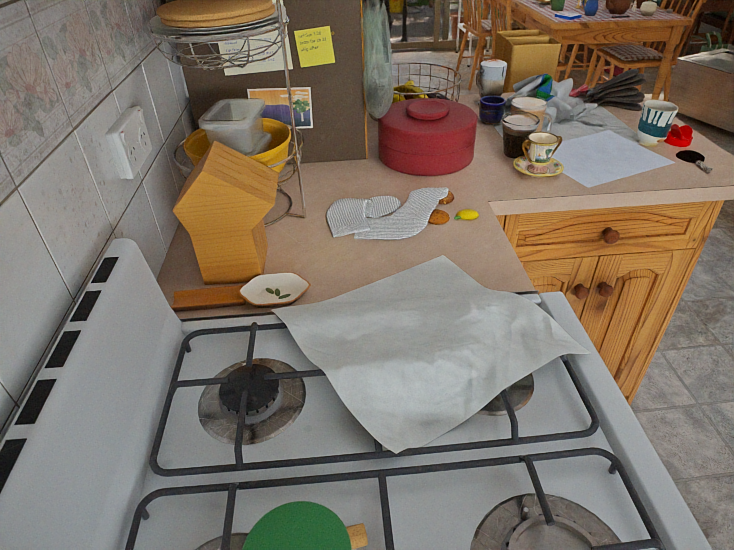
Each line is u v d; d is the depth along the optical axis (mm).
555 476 550
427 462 569
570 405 624
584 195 1073
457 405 610
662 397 1709
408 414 609
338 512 526
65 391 462
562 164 1148
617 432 577
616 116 1417
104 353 537
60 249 579
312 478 532
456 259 901
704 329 1957
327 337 701
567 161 1197
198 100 1113
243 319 750
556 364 677
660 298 1323
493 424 606
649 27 3049
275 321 746
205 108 1125
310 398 646
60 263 577
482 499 532
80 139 642
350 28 1049
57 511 421
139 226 818
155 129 923
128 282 615
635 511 514
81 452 468
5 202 487
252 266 845
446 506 528
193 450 590
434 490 542
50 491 417
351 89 1128
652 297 1322
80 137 643
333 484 551
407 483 550
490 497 534
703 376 1773
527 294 776
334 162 1229
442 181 1135
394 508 528
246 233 804
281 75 1096
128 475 536
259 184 797
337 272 882
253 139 1064
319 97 1133
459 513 521
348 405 593
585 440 584
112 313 566
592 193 1074
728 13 4550
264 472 565
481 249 923
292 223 1014
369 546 497
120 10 793
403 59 5080
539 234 1163
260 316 754
